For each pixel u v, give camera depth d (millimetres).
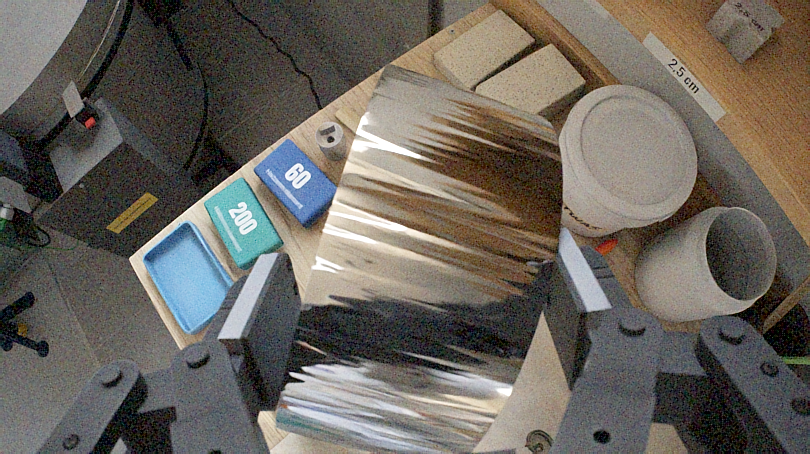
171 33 891
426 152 108
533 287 104
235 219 507
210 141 1218
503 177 110
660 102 420
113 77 775
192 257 520
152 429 83
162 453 86
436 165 107
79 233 827
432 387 105
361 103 565
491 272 103
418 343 102
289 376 106
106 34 715
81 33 652
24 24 634
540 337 498
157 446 85
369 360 103
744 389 63
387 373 104
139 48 829
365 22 989
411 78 127
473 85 543
